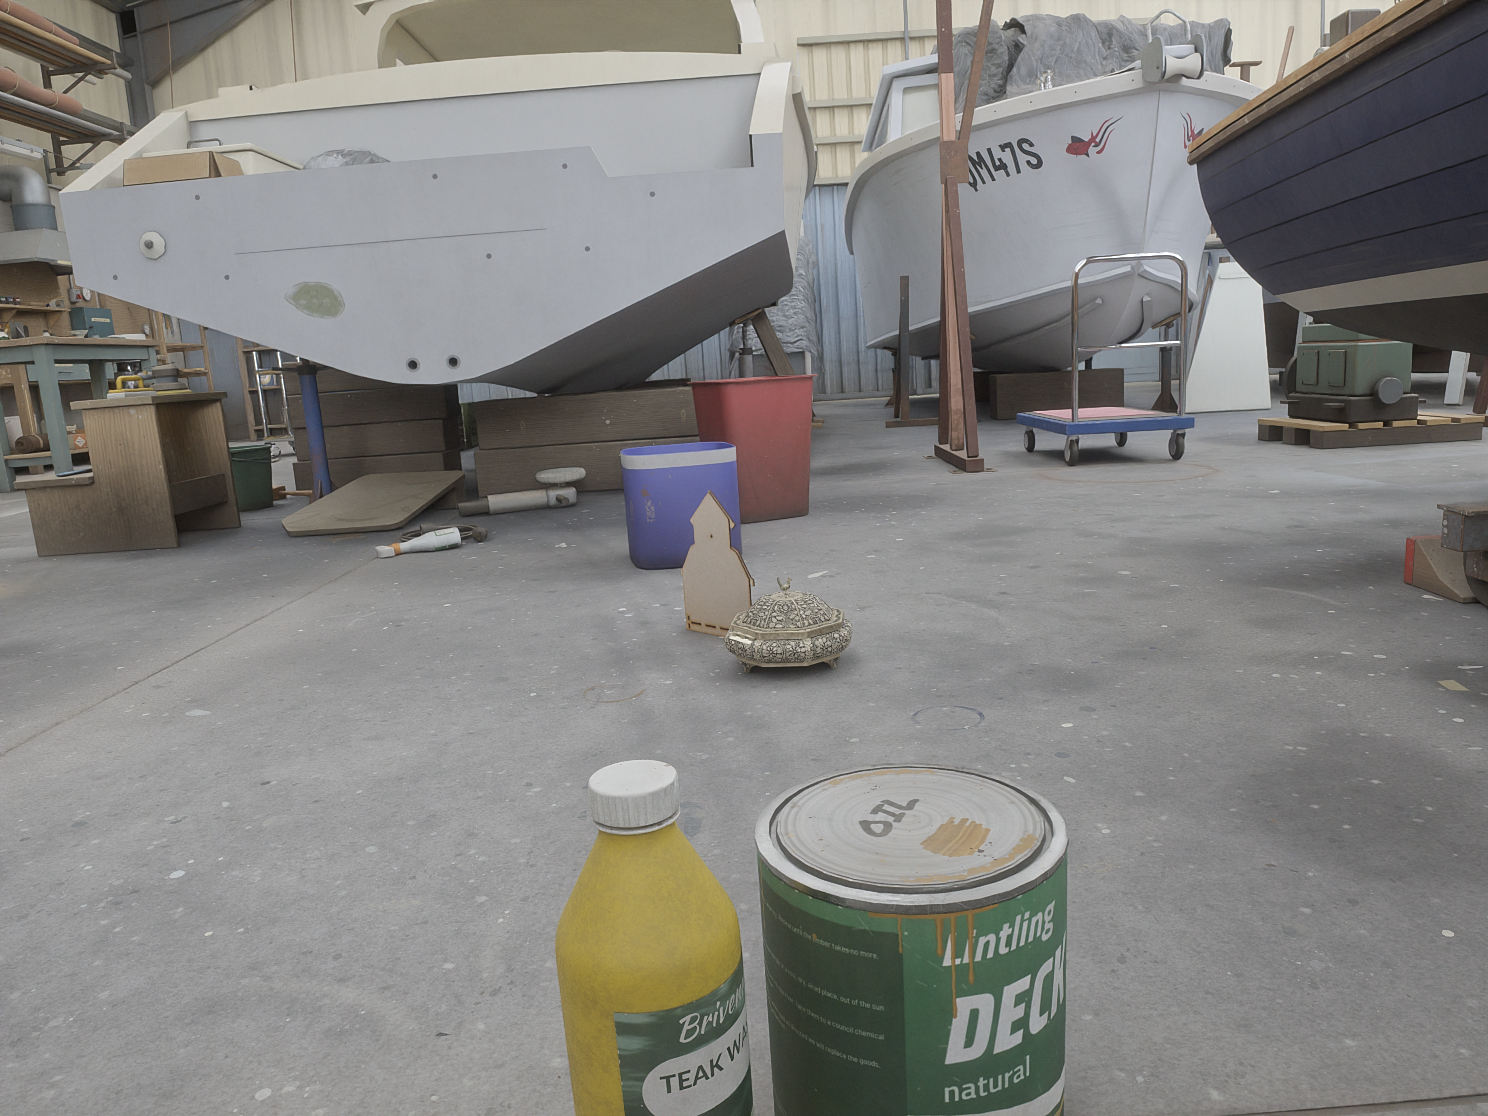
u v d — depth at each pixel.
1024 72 5.913
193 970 0.807
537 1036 0.704
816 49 10.095
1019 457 4.177
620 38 5.599
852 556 2.337
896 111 6.513
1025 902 0.502
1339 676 1.322
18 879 0.979
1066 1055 0.650
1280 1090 0.602
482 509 3.426
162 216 2.600
